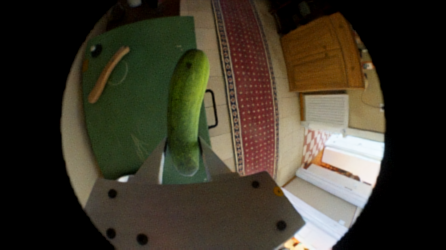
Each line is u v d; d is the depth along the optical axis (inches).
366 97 18.71
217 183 2.62
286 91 48.25
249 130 41.44
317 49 27.13
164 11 10.51
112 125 8.09
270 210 2.00
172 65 9.96
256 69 39.36
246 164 43.28
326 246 16.18
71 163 3.74
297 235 34.74
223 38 32.28
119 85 7.90
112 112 7.94
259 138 44.04
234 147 39.58
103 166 7.69
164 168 11.01
